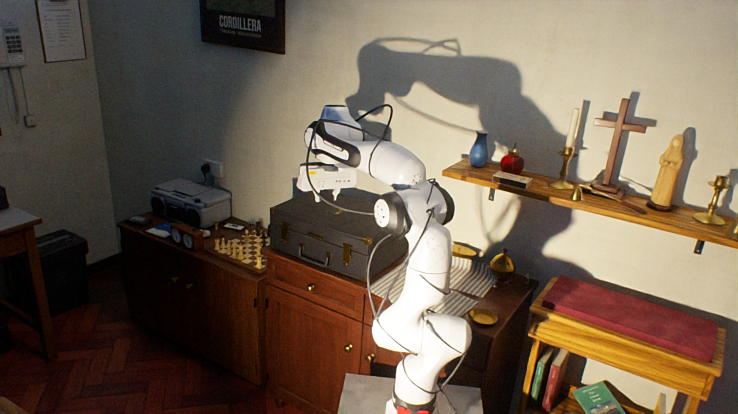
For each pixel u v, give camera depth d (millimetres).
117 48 2996
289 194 2654
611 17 1718
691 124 1692
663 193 1709
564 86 1851
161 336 2961
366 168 1542
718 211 1724
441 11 1995
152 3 2753
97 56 3108
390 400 1609
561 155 1821
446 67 2049
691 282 1827
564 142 1906
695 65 1641
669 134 1731
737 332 1799
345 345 2142
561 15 1791
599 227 1930
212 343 2644
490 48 1943
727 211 1711
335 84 2328
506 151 2024
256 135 2652
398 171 1444
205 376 2697
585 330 1735
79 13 2988
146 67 2919
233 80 2623
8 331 2746
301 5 2299
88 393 2544
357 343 2092
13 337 2878
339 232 1998
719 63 1609
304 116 2465
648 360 1681
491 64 1958
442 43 2029
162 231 2673
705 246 1773
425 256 1385
